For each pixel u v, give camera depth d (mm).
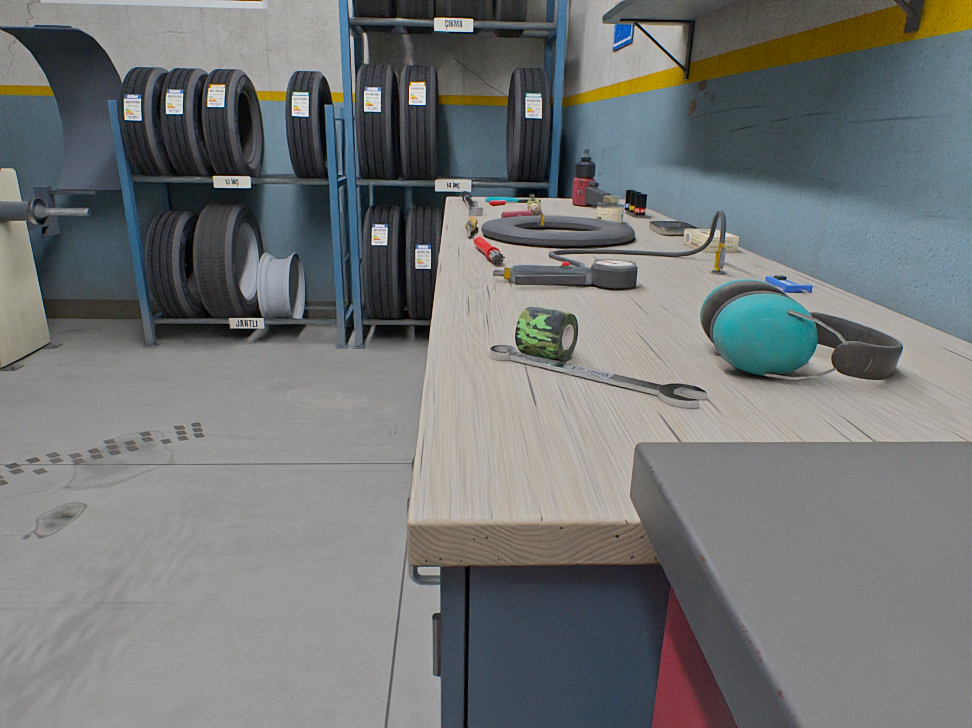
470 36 3587
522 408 574
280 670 1456
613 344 751
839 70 1061
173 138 3135
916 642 206
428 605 1663
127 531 1939
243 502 2099
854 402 602
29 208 3063
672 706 336
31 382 3022
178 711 1350
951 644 205
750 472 307
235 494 2143
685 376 657
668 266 1195
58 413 2709
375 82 3141
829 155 1088
